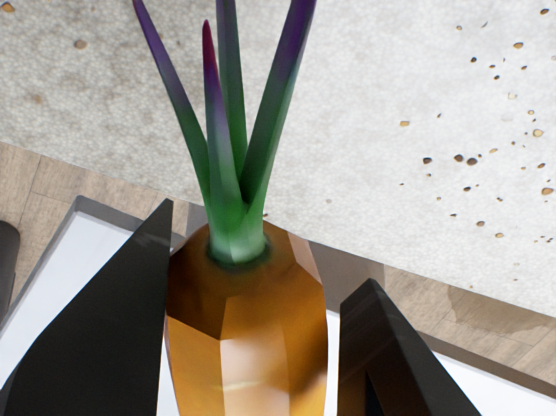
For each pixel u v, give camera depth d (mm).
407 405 176
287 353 176
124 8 265
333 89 281
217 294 169
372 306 193
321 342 185
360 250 331
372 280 196
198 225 770
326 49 271
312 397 194
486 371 510
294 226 324
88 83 285
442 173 303
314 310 177
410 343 184
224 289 169
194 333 173
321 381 194
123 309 150
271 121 153
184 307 173
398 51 270
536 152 295
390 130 291
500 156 297
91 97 288
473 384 516
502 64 272
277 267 171
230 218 161
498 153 296
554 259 329
